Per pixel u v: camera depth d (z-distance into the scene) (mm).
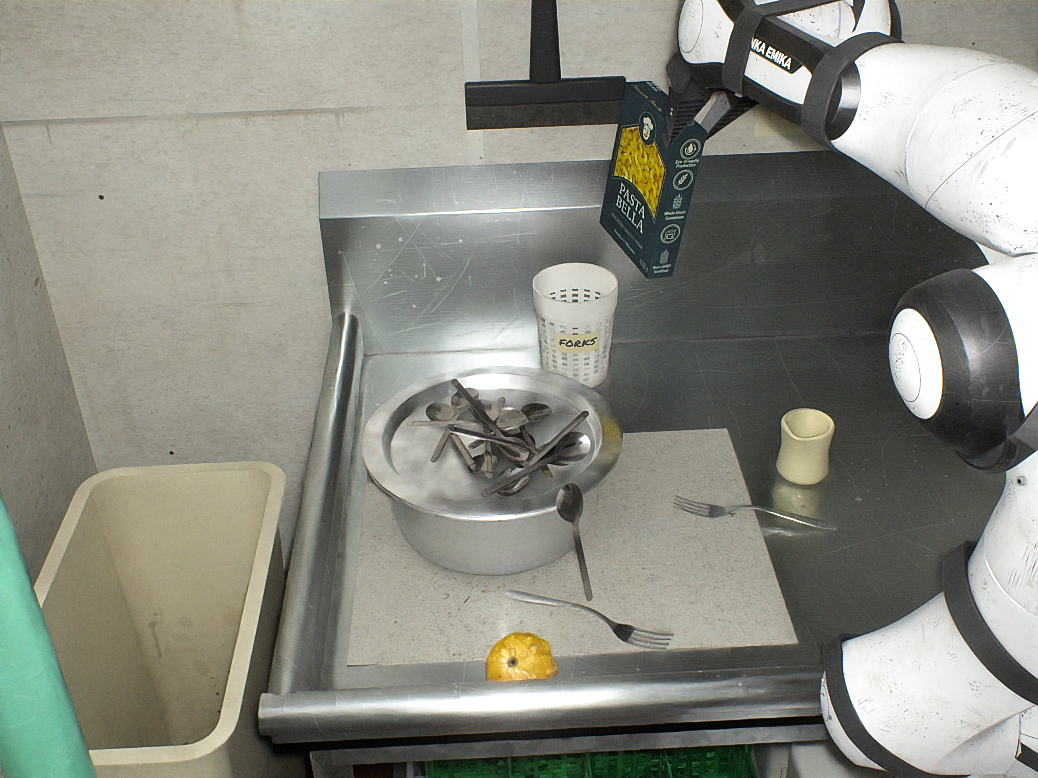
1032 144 695
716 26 945
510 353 1644
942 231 1586
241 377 1721
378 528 1330
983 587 777
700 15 960
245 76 1481
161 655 1764
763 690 1035
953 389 683
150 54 1461
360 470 1426
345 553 1299
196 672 1790
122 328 1669
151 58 1464
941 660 832
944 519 1320
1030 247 719
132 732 1660
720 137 1552
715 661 1151
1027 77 741
